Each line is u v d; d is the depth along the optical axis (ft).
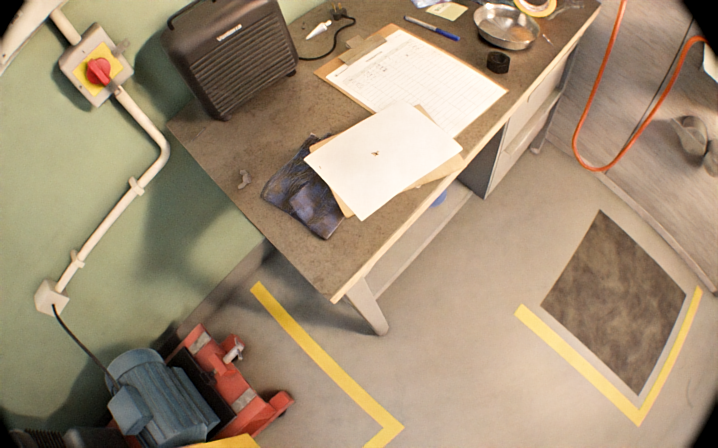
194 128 2.280
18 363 2.172
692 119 2.291
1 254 1.675
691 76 2.028
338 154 1.847
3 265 1.725
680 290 3.465
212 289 4.231
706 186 2.629
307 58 2.324
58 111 1.611
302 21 2.575
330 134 2.023
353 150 1.841
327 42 2.398
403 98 2.050
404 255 3.713
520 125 3.027
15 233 1.735
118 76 1.665
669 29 1.909
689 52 1.867
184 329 4.246
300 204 1.830
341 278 1.701
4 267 1.740
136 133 2.243
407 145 1.847
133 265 2.978
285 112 2.171
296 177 1.936
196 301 4.118
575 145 4.083
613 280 3.789
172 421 2.409
